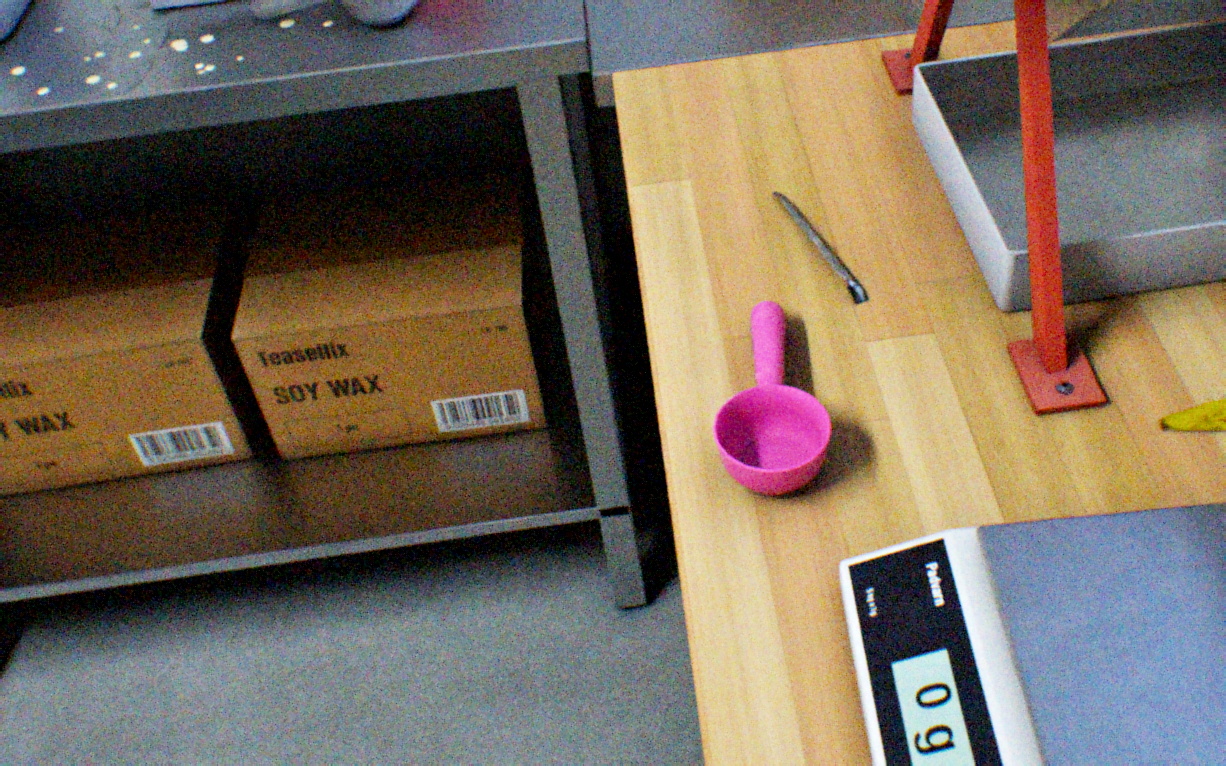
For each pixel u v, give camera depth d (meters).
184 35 1.152
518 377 1.607
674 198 0.921
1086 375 0.756
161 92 1.085
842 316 0.818
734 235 0.885
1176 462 0.711
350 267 1.602
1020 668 0.576
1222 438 0.721
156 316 1.564
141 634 1.747
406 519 1.578
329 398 1.601
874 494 0.712
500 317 1.540
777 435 0.744
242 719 1.639
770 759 0.603
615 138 2.004
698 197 0.920
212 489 1.639
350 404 1.610
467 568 1.784
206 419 1.616
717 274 0.857
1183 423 0.727
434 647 1.695
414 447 1.664
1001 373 0.771
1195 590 0.598
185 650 1.723
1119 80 0.964
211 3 1.192
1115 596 0.599
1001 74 0.947
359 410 1.618
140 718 1.652
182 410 1.602
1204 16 0.749
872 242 0.868
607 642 1.679
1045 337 0.755
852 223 0.885
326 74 1.089
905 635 0.616
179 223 1.698
